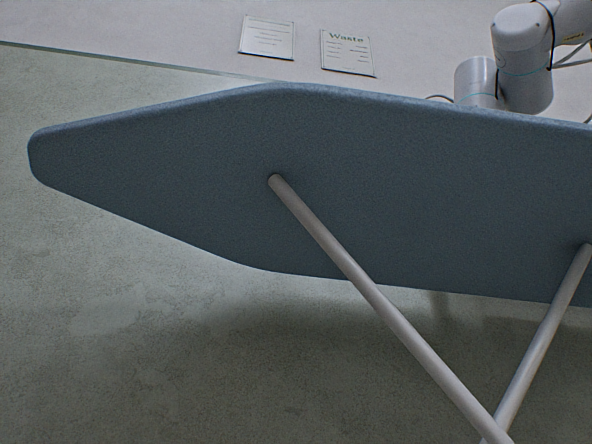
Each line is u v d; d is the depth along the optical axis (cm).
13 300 101.1
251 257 105.7
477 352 108.9
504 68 120.0
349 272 82.0
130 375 95.2
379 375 102.4
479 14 207.9
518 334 113.3
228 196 96.3
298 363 101.5
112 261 110.0
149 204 97.6
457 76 130.8
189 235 102.2
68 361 95.1
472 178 93.5
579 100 177.9
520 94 123.0
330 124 87.0
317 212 98.5
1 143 126.6
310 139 88.8
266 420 93.6
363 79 166.7
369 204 97.2
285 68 164.2
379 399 99.3
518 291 111.3
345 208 97.8
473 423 69.8
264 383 98.0
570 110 173.1
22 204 115.9
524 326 114.9
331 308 110.6
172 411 92.2
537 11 114.1
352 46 177.2
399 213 98.5
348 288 114.5
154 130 87.9
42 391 91.0
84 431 87.9
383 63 174.4
